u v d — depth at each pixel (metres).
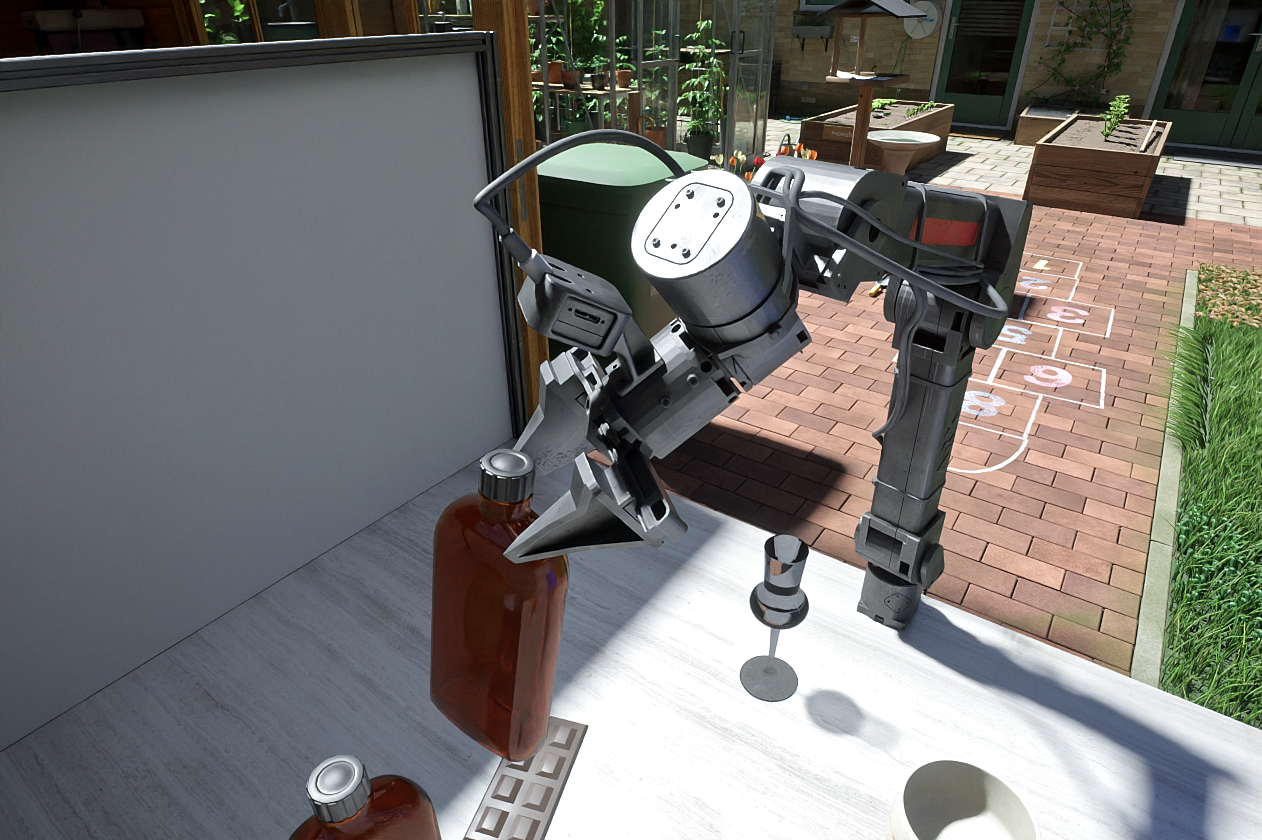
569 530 0.400
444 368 0.970
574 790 0.627
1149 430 2.687
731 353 0.371
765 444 2.604
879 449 2.578
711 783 0.632
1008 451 2.562
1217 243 4.764
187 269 0.669
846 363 3.176
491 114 0.884
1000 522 2.214
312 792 0.398
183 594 0.759
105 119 0.582
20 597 0.633
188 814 0.606
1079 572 2.020
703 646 0.767
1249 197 5.904
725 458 2.526
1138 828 0.594
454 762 0.650
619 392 0.388
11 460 0.598
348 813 0.402
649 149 0.366
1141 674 1.712
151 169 0.620
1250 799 0.614
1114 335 3.445
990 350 3.296
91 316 0.616
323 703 0.704
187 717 0.689
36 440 0.609
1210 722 0.681
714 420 2.752
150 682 0.725
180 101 0.623
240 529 0.792
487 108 0.889
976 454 2.546
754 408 2.833
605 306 0.348
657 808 0.613
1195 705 0.698
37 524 0.628
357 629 0.788
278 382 0.778
